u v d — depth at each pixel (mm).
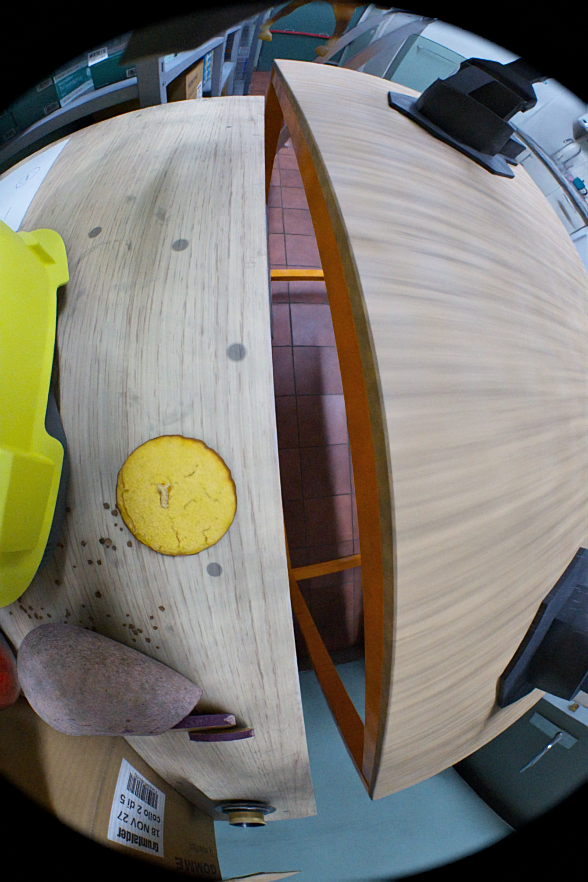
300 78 121
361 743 238
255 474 148
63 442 113
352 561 964
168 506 128
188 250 140
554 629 146
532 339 151
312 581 1075
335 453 1098
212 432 144
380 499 136
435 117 136
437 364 130
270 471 149
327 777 399
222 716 113
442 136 143
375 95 141
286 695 149
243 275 147
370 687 165
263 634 147
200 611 140
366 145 129
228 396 145
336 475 1098
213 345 144
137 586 133
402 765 134
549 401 154
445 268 135
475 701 146
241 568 145
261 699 145
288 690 149
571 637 122
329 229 145
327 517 1089
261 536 148
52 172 103
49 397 98
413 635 128
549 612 151
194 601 140
